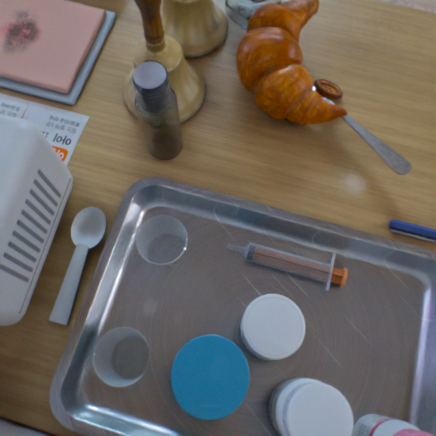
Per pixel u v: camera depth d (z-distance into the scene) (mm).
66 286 342
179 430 311
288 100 367
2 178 273
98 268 329
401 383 324
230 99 413
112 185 380
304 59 431
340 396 249
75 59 410
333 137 400
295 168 388
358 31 444
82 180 382
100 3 453
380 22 448
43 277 351
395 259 350
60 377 302
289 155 393
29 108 405
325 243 357
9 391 321
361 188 382
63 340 334
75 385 317
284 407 260
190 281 349
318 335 335
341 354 331
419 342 333
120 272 349
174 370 265
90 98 412
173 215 369
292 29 381
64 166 344
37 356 330
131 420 312
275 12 377
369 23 447
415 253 336
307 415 245
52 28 423
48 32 421
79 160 389
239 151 394
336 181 384
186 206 368
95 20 427
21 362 328
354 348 332
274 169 388
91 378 323
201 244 360
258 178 384
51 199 329
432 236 360
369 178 385
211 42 426
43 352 331
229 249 359
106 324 336
